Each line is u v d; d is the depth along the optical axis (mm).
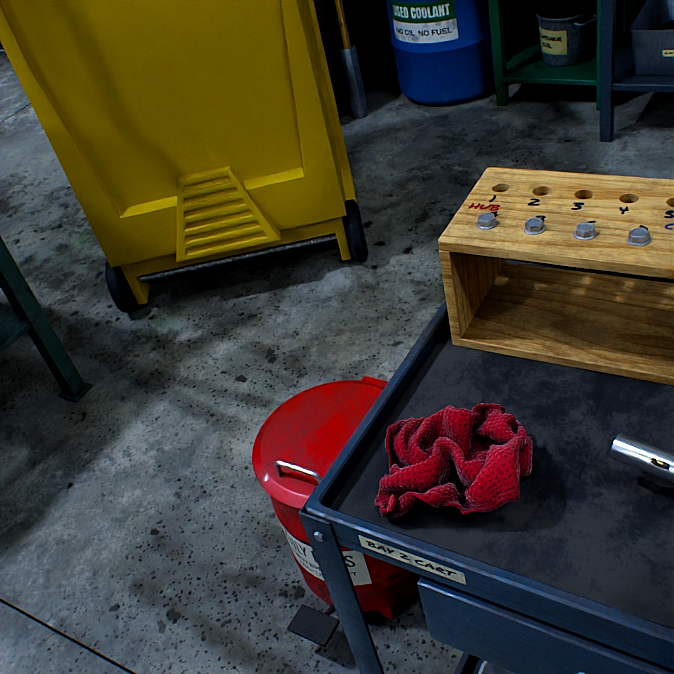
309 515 748
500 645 713
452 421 773
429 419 798
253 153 2288
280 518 1509
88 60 2078
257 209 2364
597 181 838
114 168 2284
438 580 704
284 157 2304
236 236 2407
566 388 823
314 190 2359
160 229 2404
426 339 896
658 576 648
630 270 730
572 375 835
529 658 702
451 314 876
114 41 2052
